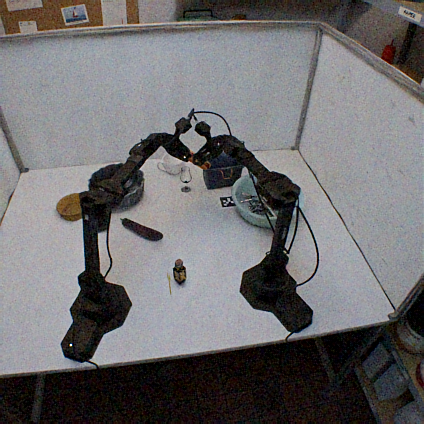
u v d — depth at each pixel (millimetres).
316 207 1567
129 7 1969
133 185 1651
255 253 1361
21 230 1432
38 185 1658
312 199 1608
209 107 1684
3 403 1220
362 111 1263
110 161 1806
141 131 1709
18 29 1929
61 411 1699
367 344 1296
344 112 1393
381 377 1582
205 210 1540
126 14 1992
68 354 1029
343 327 1126
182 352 1060
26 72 1418
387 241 1196
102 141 1712
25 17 1892
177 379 1846
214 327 1125
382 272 1238
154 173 1737
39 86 1469
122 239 1405
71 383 1810
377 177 1214
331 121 1520
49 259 1320
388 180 1157
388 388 1521
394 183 1127
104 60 1441
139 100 1595
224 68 1559
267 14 2139
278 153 1890
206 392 1797
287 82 1648
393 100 1079
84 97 1540
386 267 1211
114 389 1796
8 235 1409
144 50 1440
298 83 1663
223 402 1760
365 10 2028
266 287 1146
